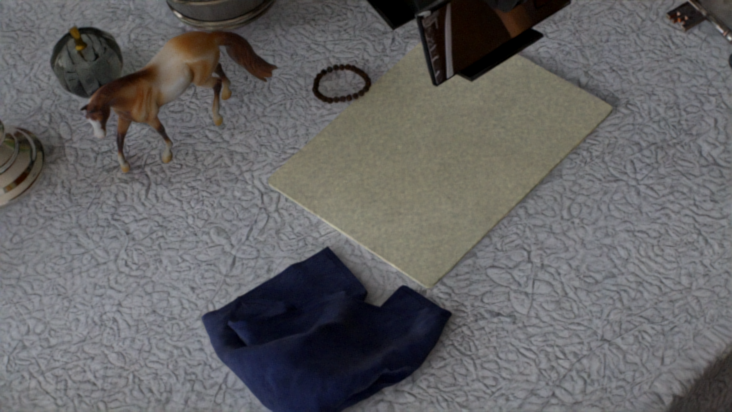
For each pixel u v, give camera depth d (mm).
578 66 1974
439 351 1764
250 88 2032
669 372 1705
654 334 1734
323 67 2035
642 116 1914
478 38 1778
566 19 2022
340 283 1832
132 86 1880
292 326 1786
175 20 2122
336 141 1955
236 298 1841
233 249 1888
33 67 2110
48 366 1828
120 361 1818
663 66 1954
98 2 2163
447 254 1834
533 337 1755
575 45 1995
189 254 1893
